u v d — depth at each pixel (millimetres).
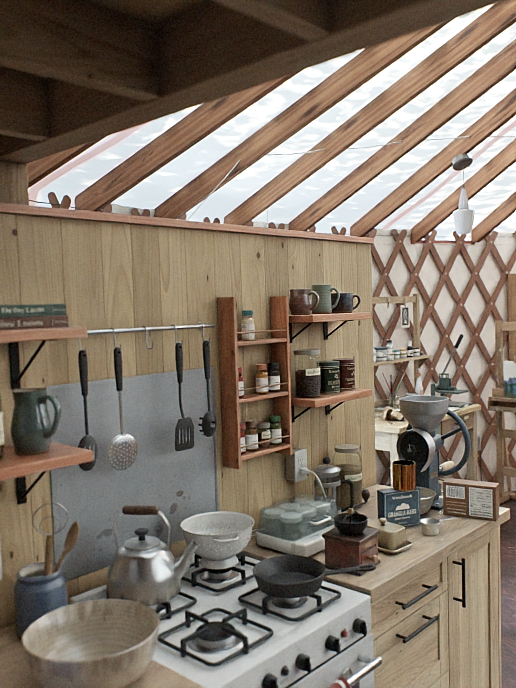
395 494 2363
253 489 2394
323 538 2170
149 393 2046
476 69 3636
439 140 4208
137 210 3859
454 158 4274
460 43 3247
